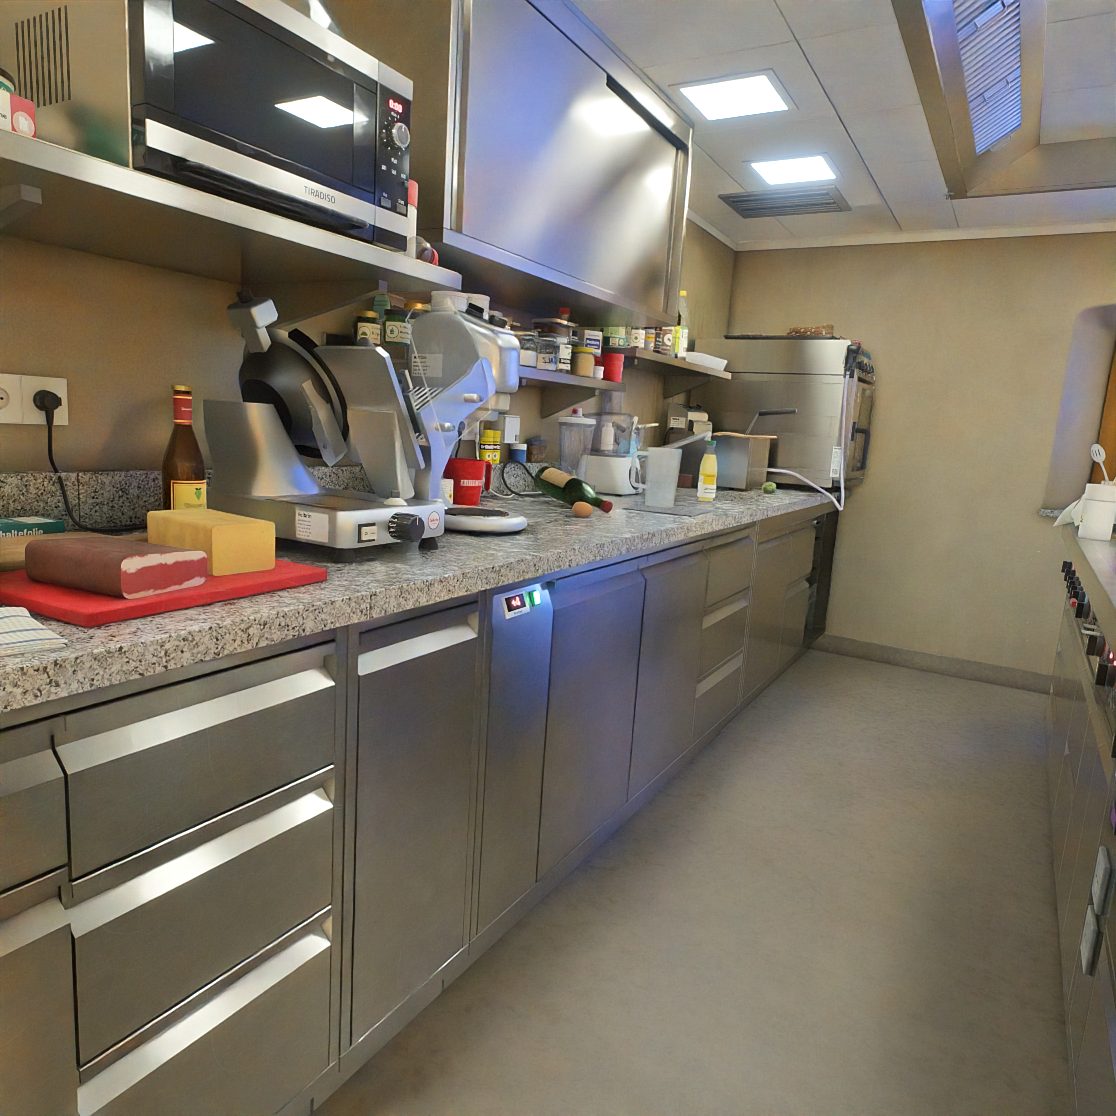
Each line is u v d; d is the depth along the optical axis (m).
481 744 1.496
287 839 1.100
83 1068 0.884
